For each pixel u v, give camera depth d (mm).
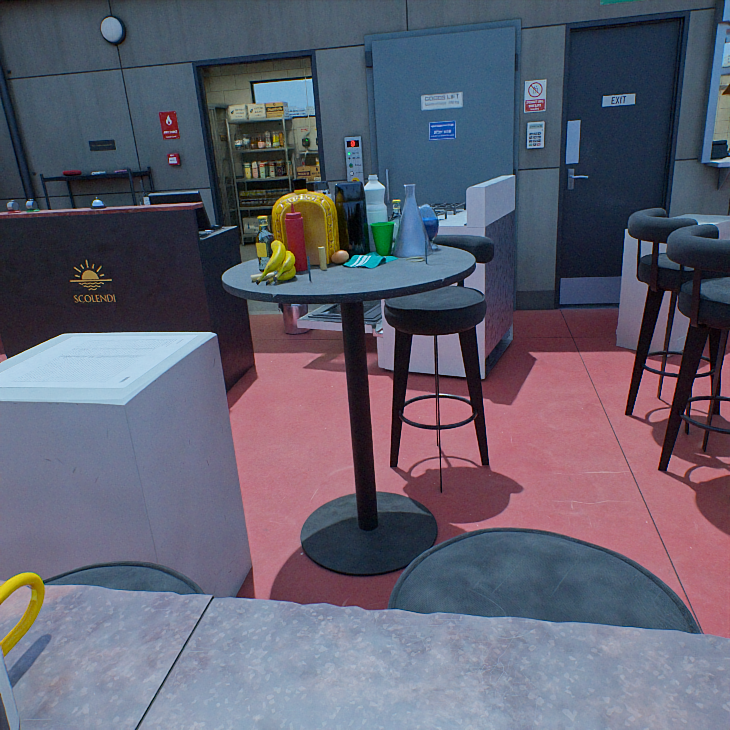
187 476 1706
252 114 8722
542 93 4458
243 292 1731
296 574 2122
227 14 4654
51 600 439
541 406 3266
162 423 1573
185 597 432
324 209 1946
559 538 980
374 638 385
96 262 3528
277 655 377
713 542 2138
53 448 1485
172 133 5034
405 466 2766
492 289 3609
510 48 4350
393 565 2113
